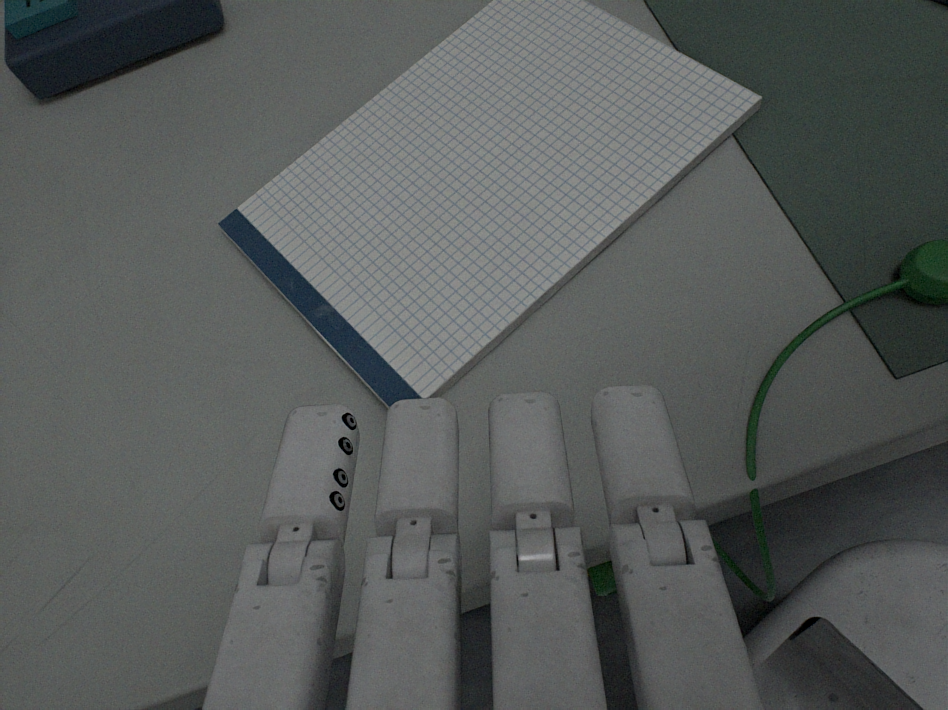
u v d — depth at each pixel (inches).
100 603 11.95
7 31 17.12
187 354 13.75
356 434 5.94
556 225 12.92
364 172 14.40
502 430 5.52
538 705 3.92
